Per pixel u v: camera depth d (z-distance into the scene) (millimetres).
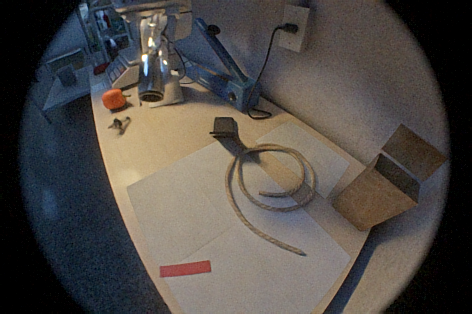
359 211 278
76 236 918
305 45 395
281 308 209
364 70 320
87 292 703
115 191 329
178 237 280
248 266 254
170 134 457
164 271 237
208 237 285
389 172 245
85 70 2492
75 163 1344
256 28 488
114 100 498
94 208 1082
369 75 316
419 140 193
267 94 617
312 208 331
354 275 286
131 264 871
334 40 336
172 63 713
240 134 470
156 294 777
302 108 527
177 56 705
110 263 850
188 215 310
